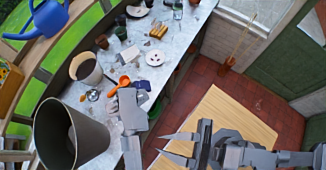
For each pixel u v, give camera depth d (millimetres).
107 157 573
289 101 1516
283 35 893
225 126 593
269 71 1373
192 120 606
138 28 815
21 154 562
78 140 328
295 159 237
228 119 603
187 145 571
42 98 571
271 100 1561
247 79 1663
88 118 476
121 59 723
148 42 773
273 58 1187
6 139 1237
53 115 415
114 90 649
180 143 574
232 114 610
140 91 454
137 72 710
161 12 862
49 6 323
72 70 610
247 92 1604
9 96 304
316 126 1156
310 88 1088
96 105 655
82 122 395
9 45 339
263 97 1578
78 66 640
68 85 697
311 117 1308
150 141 1444
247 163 266
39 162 680
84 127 391
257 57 1313
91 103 659
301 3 547
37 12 299
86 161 379
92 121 492
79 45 672
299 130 1403
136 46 751
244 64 1480
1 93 267
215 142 563
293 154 243
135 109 311
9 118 309
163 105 1350
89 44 741
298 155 237
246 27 983
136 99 323
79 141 331
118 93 312
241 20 1037
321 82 916
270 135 567
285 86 1371
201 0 913
